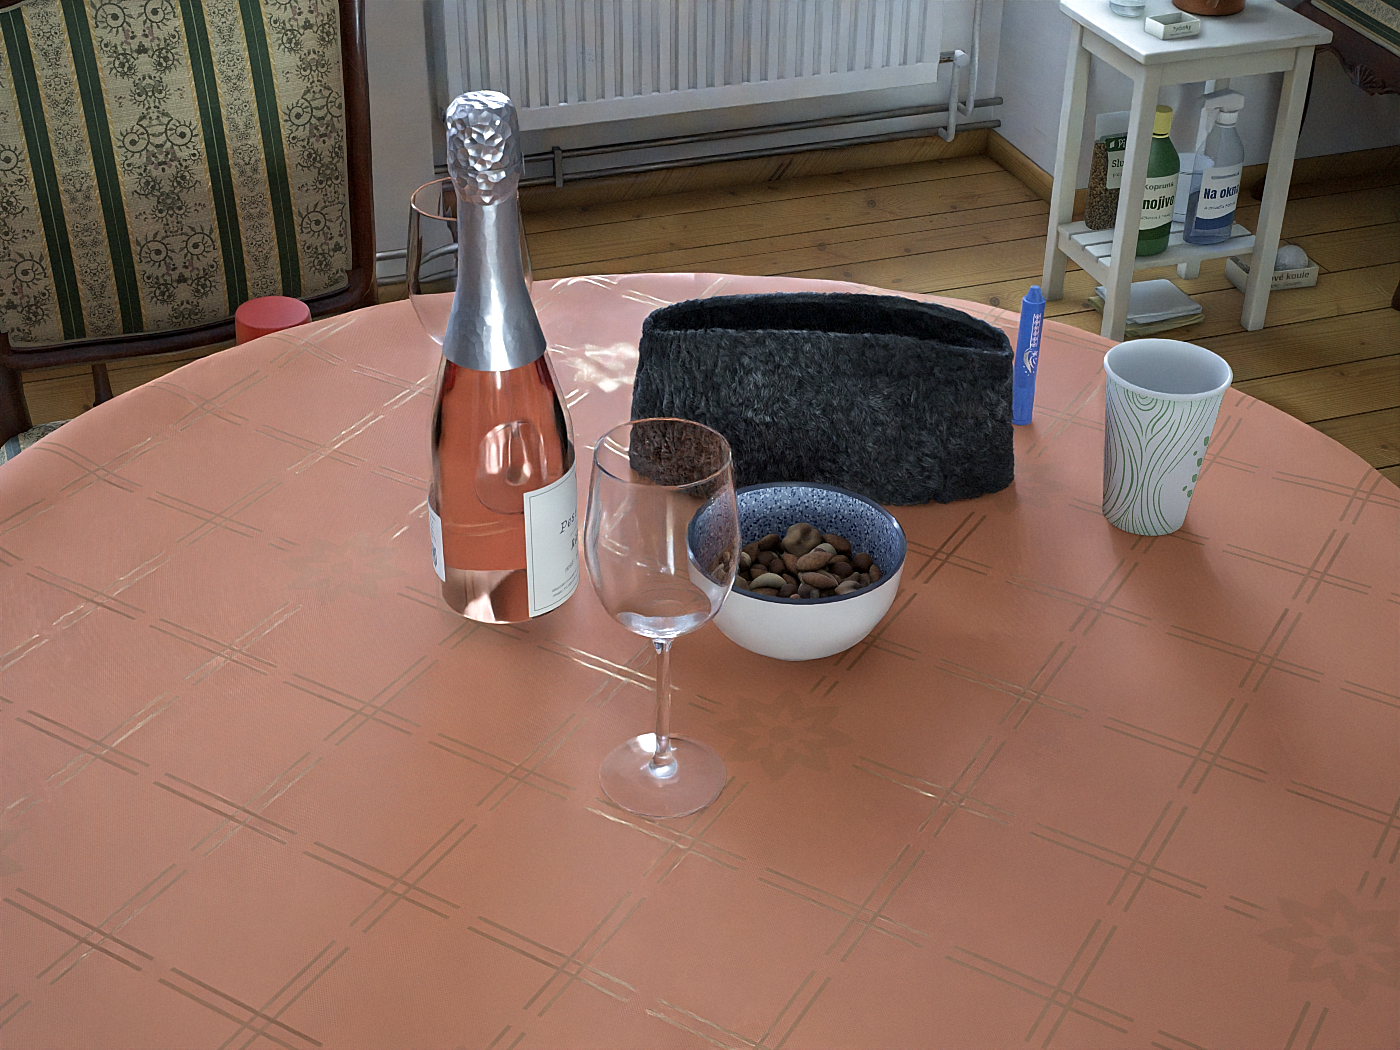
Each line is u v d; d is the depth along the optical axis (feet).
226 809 3.414
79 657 3.779
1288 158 9.936
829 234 11.448
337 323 4.923
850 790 3.471
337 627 3.869
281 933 3.163
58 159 6.168
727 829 3.382
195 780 3.478
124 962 3.106
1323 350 10.278
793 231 11.478
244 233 6.504
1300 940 3.170
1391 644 3.853
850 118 11.982
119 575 4.015
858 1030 3.000
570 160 11.641
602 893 3.246
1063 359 4.832
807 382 4.141
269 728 3.602
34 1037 2.974
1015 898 3.245
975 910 3.221
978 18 11.733
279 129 6.435
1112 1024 3.015
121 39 6.128
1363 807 3.445
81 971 3.089
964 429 4.200
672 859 3.317
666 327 4.229
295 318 5.957
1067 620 3.911
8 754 3.533
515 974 3.092
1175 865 3.316
